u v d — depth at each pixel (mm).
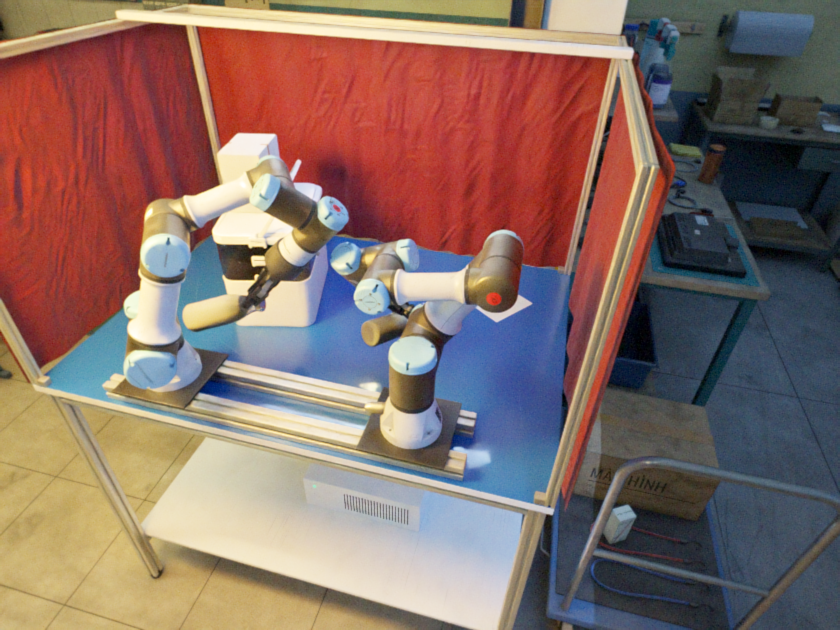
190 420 1166
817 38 3254
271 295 1371
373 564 1620
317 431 1099
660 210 642
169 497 1785
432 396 1033
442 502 1796
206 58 1600
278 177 941
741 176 3816
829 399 2557
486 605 1532
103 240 1385
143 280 929
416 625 1699
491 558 1644
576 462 959
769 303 3190
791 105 3141
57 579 1786
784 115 3179
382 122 1569
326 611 1726
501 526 1731
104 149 1340
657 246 2074
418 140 1587
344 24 1414
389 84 1503
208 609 1722
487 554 1654
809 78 3381
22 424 2310
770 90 3470
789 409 2497
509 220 1665
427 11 3697
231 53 1567
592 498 1886
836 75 3338
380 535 1696
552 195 1569
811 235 3534
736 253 1986
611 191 1105
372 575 1593
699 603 1600
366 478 1700
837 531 1105
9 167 1112
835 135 3076
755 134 3104
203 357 1262
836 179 3677
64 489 2060
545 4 1371
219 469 1879
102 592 1756
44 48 1136
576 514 1834
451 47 1411
